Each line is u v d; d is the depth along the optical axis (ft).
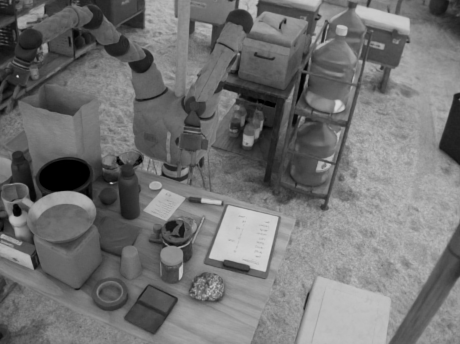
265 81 8.912
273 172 10.661
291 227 5.617
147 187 5.941
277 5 14.170
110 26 5.825
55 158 5.485
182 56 6.559
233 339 4.295
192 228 5.333
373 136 12.382
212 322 4.428
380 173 11.046
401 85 15.256
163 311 4.418
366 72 15.751
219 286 4.659
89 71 13.807
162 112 6.662
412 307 2.551
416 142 12.386
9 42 11.208
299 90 11.674
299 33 8.644
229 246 5.255
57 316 7.019
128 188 5.142
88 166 5.102
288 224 5.654
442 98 14.868
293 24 8.978
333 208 9.844
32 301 7.171
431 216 9.931
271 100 8.995
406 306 7.872
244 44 8.642
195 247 5.205
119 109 12.194
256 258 5.148
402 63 16.873
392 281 8.331
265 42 8.460
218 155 10.975
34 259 4.619
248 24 5.243
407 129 12.900
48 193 4.696
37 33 4.643
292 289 8.012
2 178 5.742
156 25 17.307
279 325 7.381
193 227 5.344
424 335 7.376
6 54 11.187
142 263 4.933
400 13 22.363
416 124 13.200
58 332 6.786
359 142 12.063
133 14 15.920
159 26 17.246
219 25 15.246
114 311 4.396
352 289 5.531
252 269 5.016
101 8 14.534
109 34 5.814
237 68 9.190
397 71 16.185
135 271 4.723
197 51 15.650
